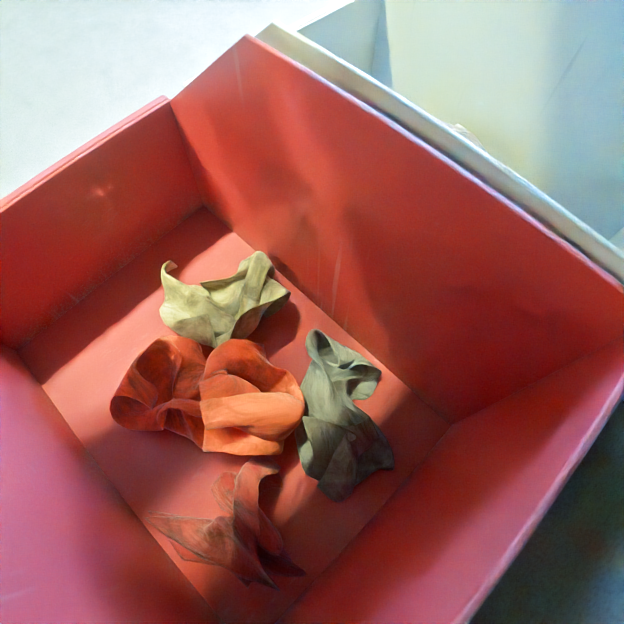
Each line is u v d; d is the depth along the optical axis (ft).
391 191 0.979
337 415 1.574
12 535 0.849
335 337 1.881
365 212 1.123
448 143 0.848
